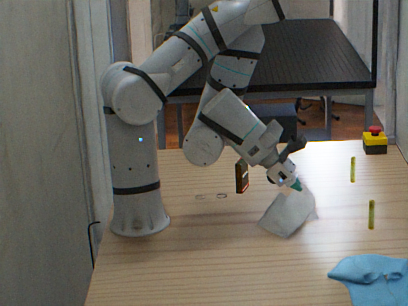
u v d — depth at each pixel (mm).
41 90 2206
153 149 2022
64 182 2504
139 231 2064
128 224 2061
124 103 1850
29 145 2056
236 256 1977
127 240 2045
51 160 2323
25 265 1967
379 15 3257
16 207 1905
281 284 1858
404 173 2477
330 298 1807
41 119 2202
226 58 2029
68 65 2605
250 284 1856
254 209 2225
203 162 2011
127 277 1873
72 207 2619
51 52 2340
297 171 2478
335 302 1792
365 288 1844
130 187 2020
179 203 2255
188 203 2256
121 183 2019
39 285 2104
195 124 2052
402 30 2517
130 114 1869
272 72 3444
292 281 1872
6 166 1825
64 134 2525
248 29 2013
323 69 3496
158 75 1872
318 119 5714
